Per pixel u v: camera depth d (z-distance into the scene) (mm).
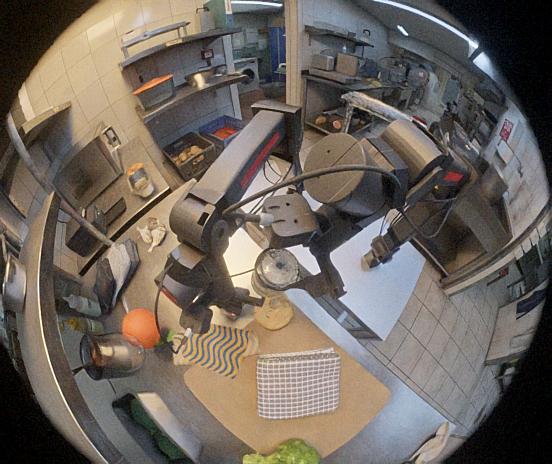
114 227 559
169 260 213
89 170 545
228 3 394
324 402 239
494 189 489
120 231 565
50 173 426
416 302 1129
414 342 961
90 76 372
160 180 662
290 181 105
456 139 1019
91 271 465
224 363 335
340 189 122
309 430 237
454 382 574
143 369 318
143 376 306
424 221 298
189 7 398
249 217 145
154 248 502
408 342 975
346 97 1036
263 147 247
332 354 298
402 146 124
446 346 841
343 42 1370
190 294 215
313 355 302
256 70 3136
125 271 415
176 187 1609
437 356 824
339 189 123
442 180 147
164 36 525
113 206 602
